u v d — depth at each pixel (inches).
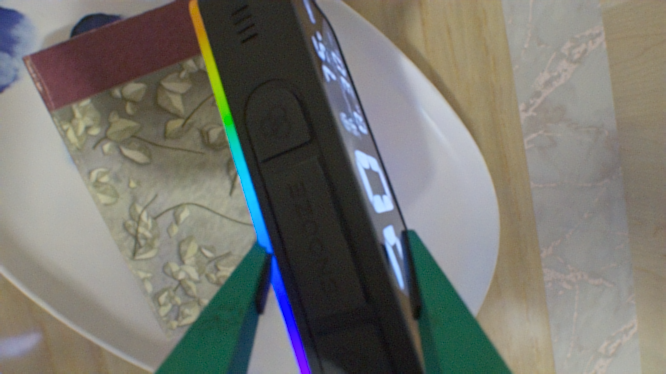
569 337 12.27
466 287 10.50
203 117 7.77
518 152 11.15
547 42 11.30
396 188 9.91
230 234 8.09
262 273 4.30
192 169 7.83
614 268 12.57
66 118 7.27
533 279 11.59
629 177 12.17
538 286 11.66
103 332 8.02
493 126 10.88
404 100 9.80
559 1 11.32
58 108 7.23
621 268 12.65
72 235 8.09
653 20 10.38
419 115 9.93
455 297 3.77
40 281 7.72
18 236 7.79
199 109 7.75
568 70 11.56
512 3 10.91
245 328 3.63
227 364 3.12
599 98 11.94
